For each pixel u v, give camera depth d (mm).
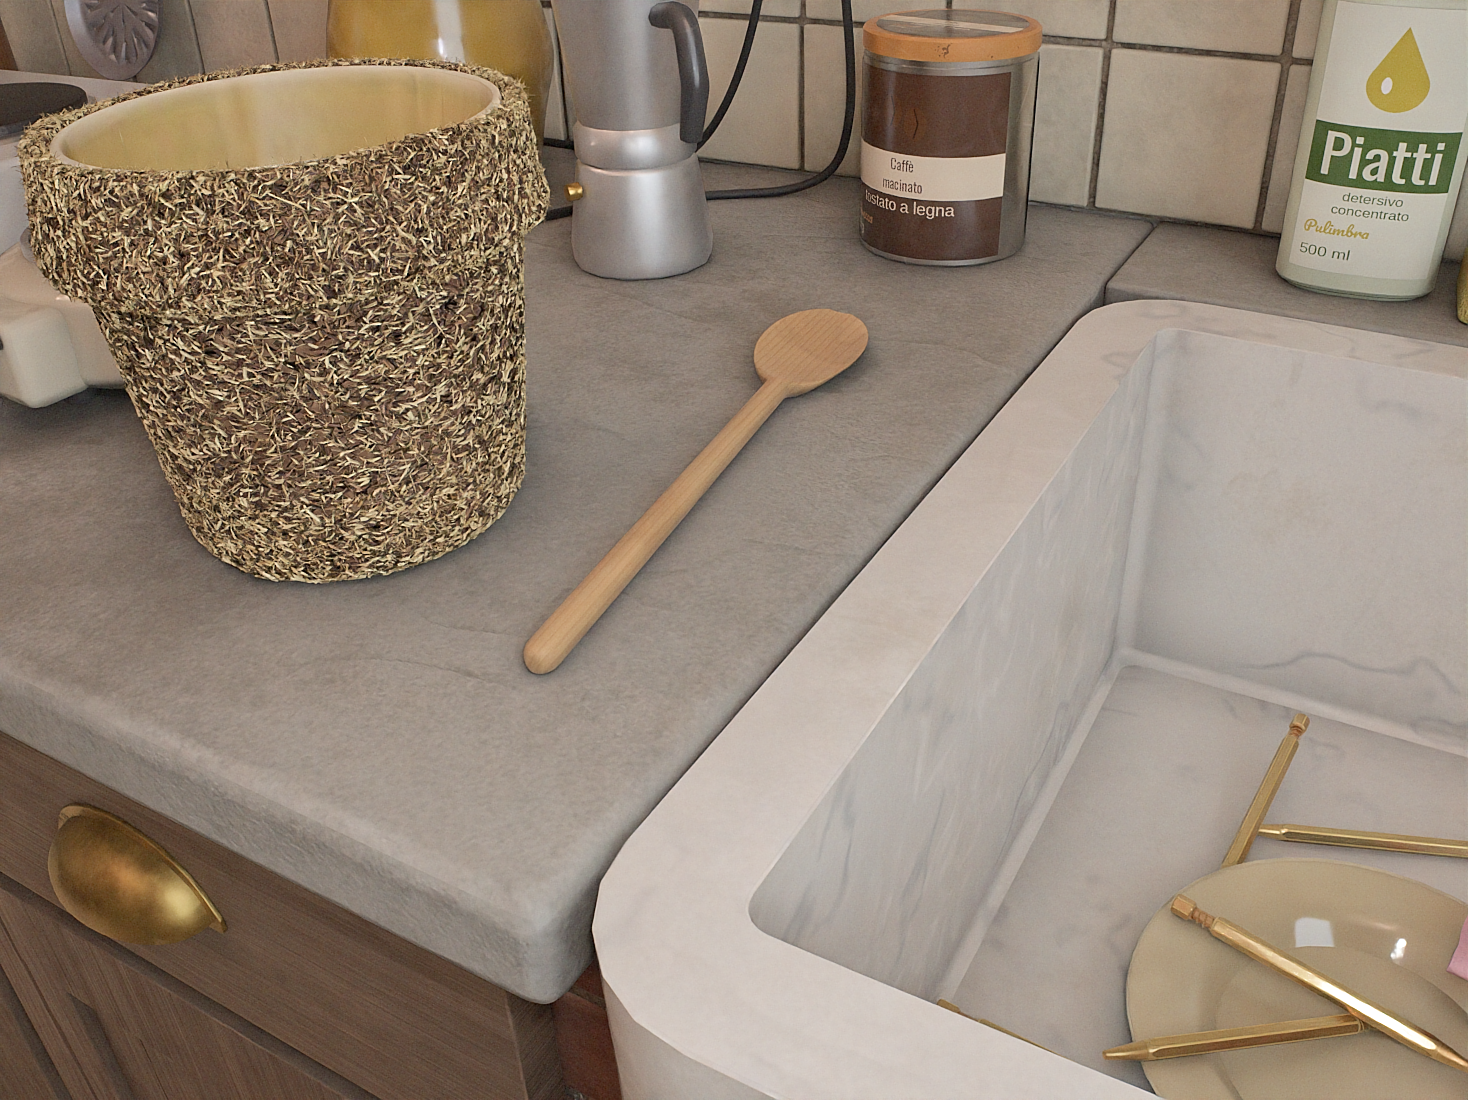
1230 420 645
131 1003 612
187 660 418
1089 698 700
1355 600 655
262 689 404
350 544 440
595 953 352
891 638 421
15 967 688
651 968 309
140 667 416
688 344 629
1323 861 573
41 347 543
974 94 658
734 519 485
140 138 455
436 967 424
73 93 793
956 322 643
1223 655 709
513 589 449
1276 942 549
